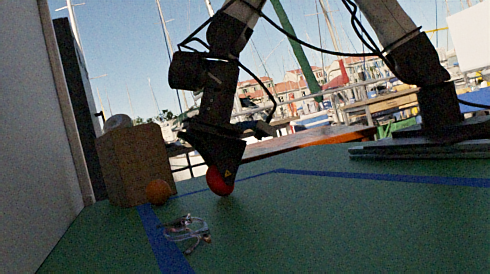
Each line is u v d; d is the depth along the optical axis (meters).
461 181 0.333
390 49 0.535
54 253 0.548
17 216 0.447
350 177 0.530
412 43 0.513
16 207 0.453
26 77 0.715
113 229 0.633
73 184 1.008
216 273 0.308
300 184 0.594
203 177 1.103
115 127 0.948
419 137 0.530
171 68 0.706
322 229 0.340
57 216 0.688
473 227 0.226
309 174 0.662
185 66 0.687
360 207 0.369
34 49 0.891
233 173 0.657
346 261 0.251
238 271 0.299
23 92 0.657
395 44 0.525
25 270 0.419
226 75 0.664
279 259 0.298
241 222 0.458
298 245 0.317
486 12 4.454
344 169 0.610
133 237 0.533
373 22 0.549
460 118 0.501
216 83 0.666
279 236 0.359
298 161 0.887
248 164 1.136
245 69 0.678
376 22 0.542
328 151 0.916
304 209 0.433
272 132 0.679
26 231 0.467
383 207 0.343
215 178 0.666
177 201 0.769
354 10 0.596
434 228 0.249
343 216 0.358
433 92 0.509
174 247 0.425
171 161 12.425
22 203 0.483
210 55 0.658
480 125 0.430
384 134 4.585
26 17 0.872
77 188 1.068
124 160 0.861
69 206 0.851
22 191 0.498
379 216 0.321
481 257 0.185
